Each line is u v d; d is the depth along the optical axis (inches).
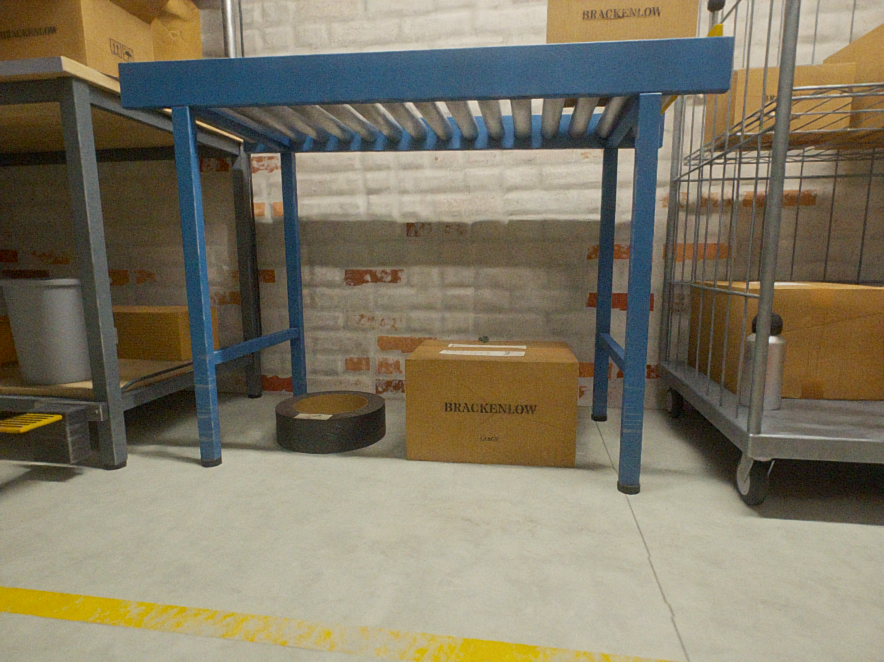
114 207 75.49
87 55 48.37
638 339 41.25
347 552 34.76
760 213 62.30
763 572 32.30
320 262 71.91
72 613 28.87
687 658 25.42
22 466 49.61
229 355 51.65
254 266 71.90
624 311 66.45
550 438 48.37
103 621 28.22
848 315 45.61
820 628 27.41
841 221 60.83
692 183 62.89
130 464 49.95
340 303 72.25
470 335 70.22
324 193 70.38
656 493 43.19
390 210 69.13
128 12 53.01
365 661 25.34
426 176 67.62
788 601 29.57
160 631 27.46
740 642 26.45
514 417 48.51
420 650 26.00
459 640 26.67
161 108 45.20
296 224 65.00
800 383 47.05
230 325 75.45
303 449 52.56
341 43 66.76
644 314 40.87
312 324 73.33
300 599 29.98
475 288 69.09
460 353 51.59
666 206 63.73
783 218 61.84
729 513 39.76
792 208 61.61
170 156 70.08
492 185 66.54
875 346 45.69
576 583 31.32
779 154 34.87
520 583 31.35
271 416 64.97
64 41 48.48
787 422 40.65
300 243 71.98
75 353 51.90
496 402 48.51
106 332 47.03
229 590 30.84
